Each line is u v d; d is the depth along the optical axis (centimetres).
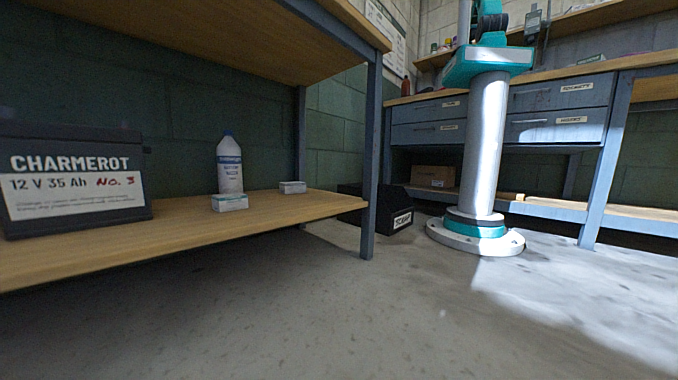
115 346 31.1
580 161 118.5
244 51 59.9
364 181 67.8
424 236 97.3
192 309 42.1
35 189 25.3
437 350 34.9
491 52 70.0
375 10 127.2
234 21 45.8
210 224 37.1
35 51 37.7
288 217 44.6
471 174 87.2
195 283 51.8
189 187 67.1
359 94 130.1
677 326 36.9
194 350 32.3
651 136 95.6
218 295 47.8
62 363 26.9
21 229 24.6
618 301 46.2
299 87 89.2
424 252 78.9
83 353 29.0
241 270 60.4
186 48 56.5
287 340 36.4
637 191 101.6
